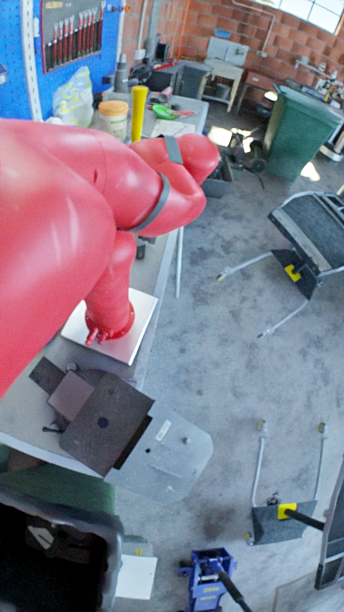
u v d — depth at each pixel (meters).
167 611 0.684
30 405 0.485
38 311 0.092
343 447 1.330
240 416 1.380
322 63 2.274
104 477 0.290
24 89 0.590
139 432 0.356
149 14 1.190
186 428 0.375
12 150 0.082
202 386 1.437
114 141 0.181
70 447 0.313
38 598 0.278
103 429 0.335
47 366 0.452
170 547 0.960
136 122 0.573
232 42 2.522
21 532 0.613
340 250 1.122
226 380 1.472
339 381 1.562
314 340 1.686
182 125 1.133
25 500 0.395
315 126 1.832
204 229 1.991
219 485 1.176
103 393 0.359
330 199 1.347
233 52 2.699
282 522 0.969
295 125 1.909
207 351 1.539
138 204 0.225
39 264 0.082
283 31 2.053
